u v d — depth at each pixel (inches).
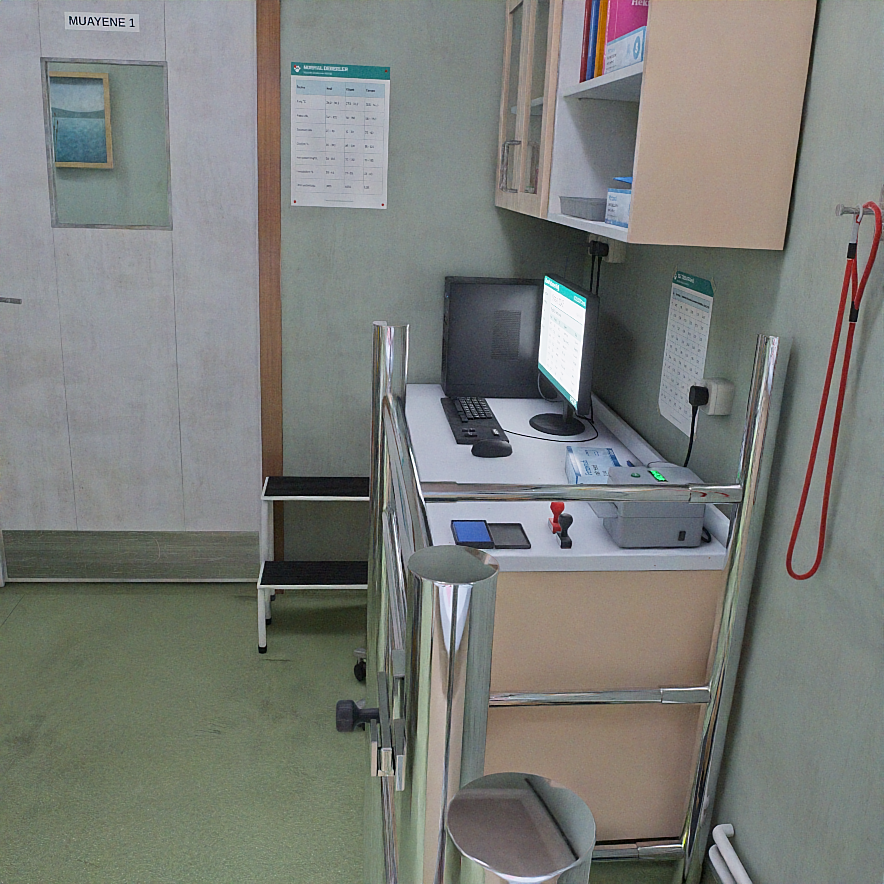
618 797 72.91
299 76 103.15
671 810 73.93
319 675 103.83
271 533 118.05
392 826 51.24
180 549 122.65
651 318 88.11
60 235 108.59
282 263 109.52
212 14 102.88
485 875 12.55
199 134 106.78
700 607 68.16
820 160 56.21
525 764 70.91
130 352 113.84
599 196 82.78
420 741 22.70
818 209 56.49
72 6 101.00
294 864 75.18
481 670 22.24
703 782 68.12
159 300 112.25
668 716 70.95
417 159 107.44
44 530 119.79
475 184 109.05
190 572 123.84
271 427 115.20
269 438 115.61
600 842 79.33
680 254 80.45
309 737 92.39
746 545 62.04
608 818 73.48
